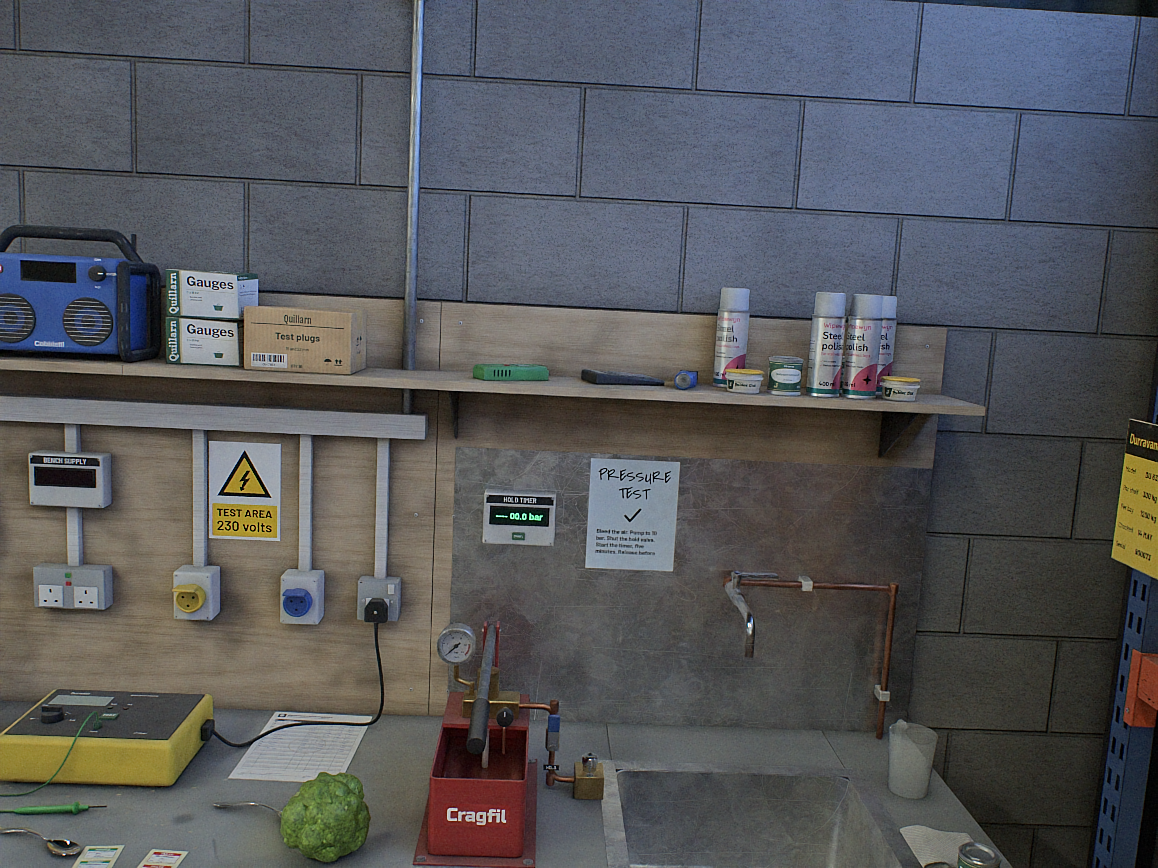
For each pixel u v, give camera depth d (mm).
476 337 2081
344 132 2034
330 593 2152
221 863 1615
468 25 2011
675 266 2093
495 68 2024
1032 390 2155
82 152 2024
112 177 2033
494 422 2108
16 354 1956
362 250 2069
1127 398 2163
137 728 1857
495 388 1877
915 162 2076
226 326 1914
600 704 2206
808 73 2044
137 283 1958
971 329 2131
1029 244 2108
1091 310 2133
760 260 2097
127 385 2074
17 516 2107
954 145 2074
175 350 1914
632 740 2132
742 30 2028
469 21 2009
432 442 2110
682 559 2163
